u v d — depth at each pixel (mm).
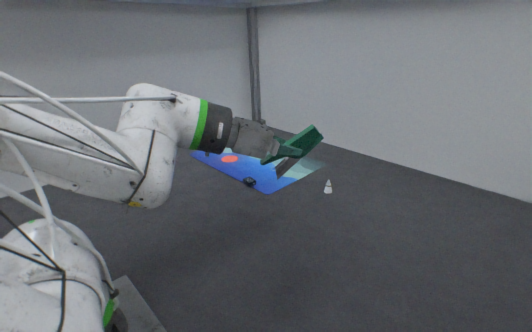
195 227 869
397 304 616
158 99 482
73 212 953
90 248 442
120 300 626
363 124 1306
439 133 1091
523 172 949
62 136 384
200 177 1164
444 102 1048
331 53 1309
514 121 925
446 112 1053
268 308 613
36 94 317
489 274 687
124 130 478
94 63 1130
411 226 856
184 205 980
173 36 1313
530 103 885
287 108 1605
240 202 991
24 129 360
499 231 829
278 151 639
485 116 974
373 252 760
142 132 475
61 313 311
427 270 700
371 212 924
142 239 823
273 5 1412
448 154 1092
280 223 881
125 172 423
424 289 650
